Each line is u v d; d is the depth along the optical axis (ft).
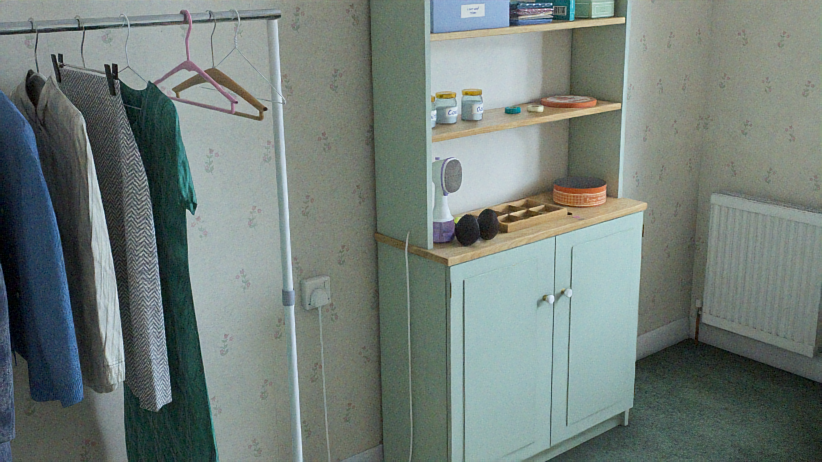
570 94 10.768
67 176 6.084
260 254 8.656
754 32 11.983
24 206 5.637
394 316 9.450
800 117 11.727
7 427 5.762
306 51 8.517
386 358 9.710
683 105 12.425
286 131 8.558
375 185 9.359
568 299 9.830
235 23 8.008
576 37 10.540
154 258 6.204
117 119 6.060
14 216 5.795
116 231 6.513
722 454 10.475
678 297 13.321
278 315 8.931
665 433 10.941
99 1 7.240
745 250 12.330
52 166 6.264
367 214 9.371
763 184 12.293
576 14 9.905
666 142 12.358
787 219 11.764
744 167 12.458
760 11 11.867
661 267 12.893
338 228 9.174
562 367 10.007
